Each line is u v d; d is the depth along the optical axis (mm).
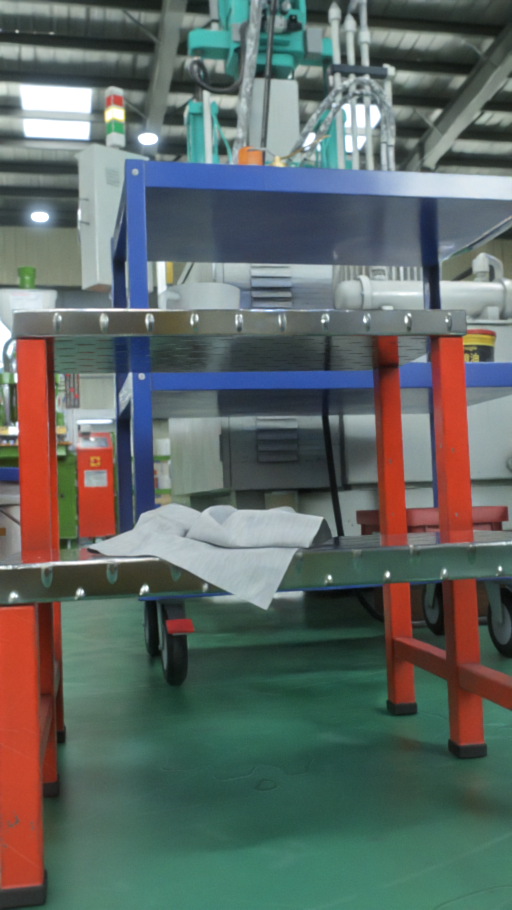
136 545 759
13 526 1256
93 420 18686
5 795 666
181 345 1022
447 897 654
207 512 776
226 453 2029
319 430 2076
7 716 670
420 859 725
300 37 3639
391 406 1241
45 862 749
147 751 1083
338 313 1001
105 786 951
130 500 1863
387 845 757
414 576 726
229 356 1109
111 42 13614
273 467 2047
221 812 855
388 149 3279
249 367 1203
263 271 2068
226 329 977
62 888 696
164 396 1522
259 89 3639
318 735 1127
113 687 1487
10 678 672
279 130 3646
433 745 1060
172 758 1048
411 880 686
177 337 974
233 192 1502
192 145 3592
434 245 1861
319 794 897
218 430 2062
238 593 689
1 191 18061
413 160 17325
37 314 943
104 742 1133
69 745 1125
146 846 776
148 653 1828
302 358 1146
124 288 1888
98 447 6824
